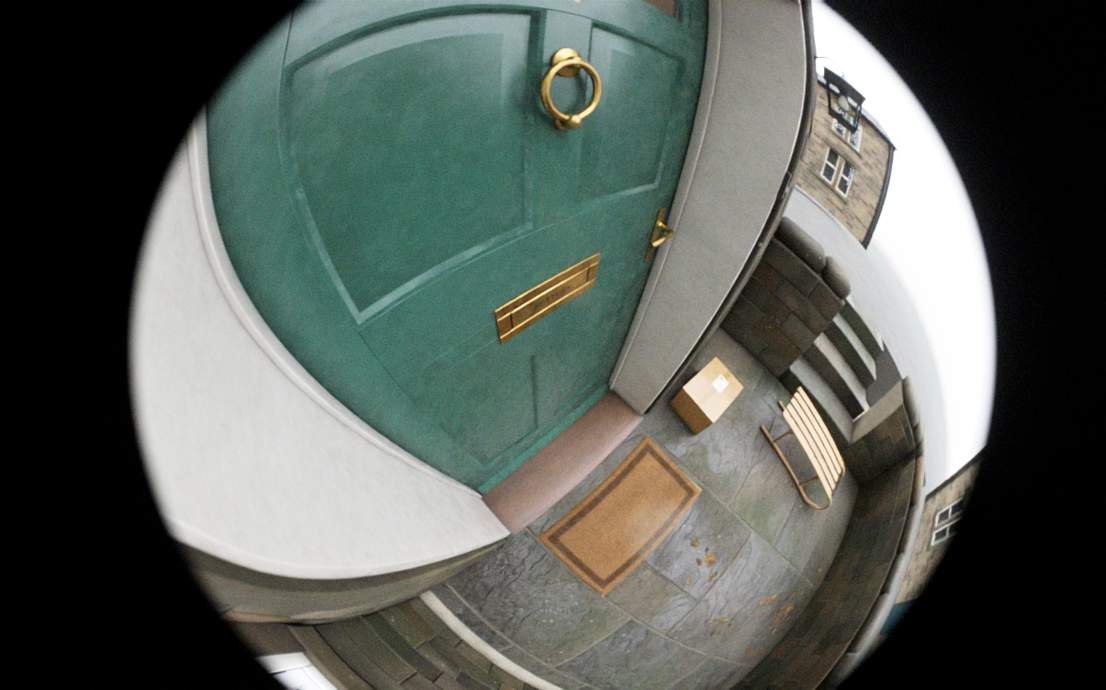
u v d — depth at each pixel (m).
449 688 0.217
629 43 0.208
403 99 0.144
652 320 1.022
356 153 0.155
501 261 0.411
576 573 0.981
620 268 0.718
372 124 0.143
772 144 0.342
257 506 0.053
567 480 1.251
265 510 0.060
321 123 0.095
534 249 0.445
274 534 0.054
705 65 0.287
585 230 0.504
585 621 0.820
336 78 0.061
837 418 1.267
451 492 0.717
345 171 0.160
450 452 0.709
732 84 0.291
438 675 0.281
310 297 0.208
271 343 0.167
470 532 0.546
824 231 2.356
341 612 0.144
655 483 1.244
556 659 0.654
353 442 0.309
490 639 0.711
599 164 0.403
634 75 0.273
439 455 0.672
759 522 1.074
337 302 0.243
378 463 0.355
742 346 1.796
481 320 0.469
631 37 0.193
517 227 0.399
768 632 0.495
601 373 1.302
